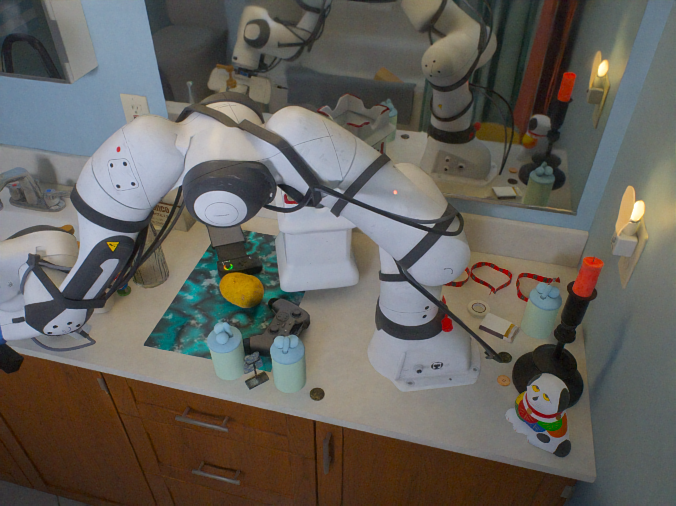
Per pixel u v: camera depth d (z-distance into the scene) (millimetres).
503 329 1187
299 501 1330
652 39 1024
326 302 1264
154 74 1327
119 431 1332
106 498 1637
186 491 1453
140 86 1358
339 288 1298
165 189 802
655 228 881
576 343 1178
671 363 739
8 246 905
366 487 1225
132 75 1344
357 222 857
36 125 1517
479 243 1378
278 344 1026
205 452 1307
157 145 750
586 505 986
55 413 1372
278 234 1347
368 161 805
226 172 722
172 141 765
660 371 769
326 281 1252
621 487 838
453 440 1006
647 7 994
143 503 1574
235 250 1379
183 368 1123
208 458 1322
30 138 1552
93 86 1391
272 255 1381
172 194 1406
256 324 1212
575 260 1340
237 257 1335
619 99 1103
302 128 750
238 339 1058
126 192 780
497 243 1365
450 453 1054
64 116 1473
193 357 1144
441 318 1054
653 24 1008
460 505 1175
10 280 924
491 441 1005
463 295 1283
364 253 1392
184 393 1153
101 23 1278
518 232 1330
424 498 1193
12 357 1026
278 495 1338
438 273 841
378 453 1127
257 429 1180
